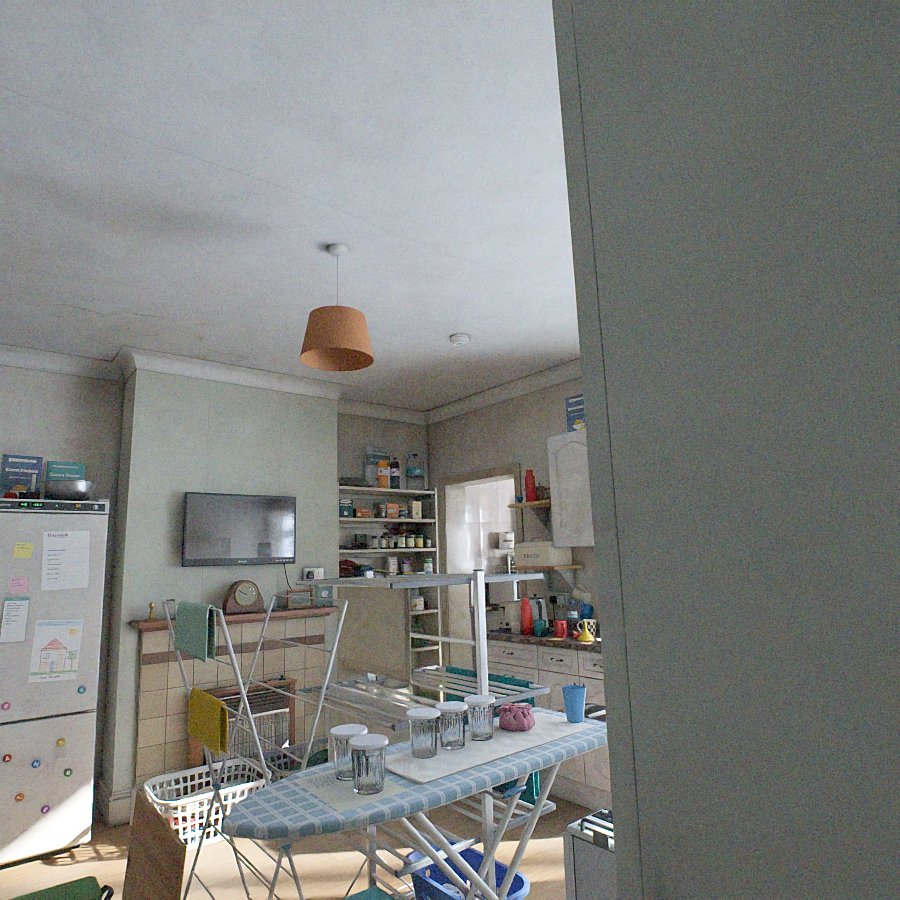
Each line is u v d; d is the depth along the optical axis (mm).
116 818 3178
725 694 282
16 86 1584
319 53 1530
